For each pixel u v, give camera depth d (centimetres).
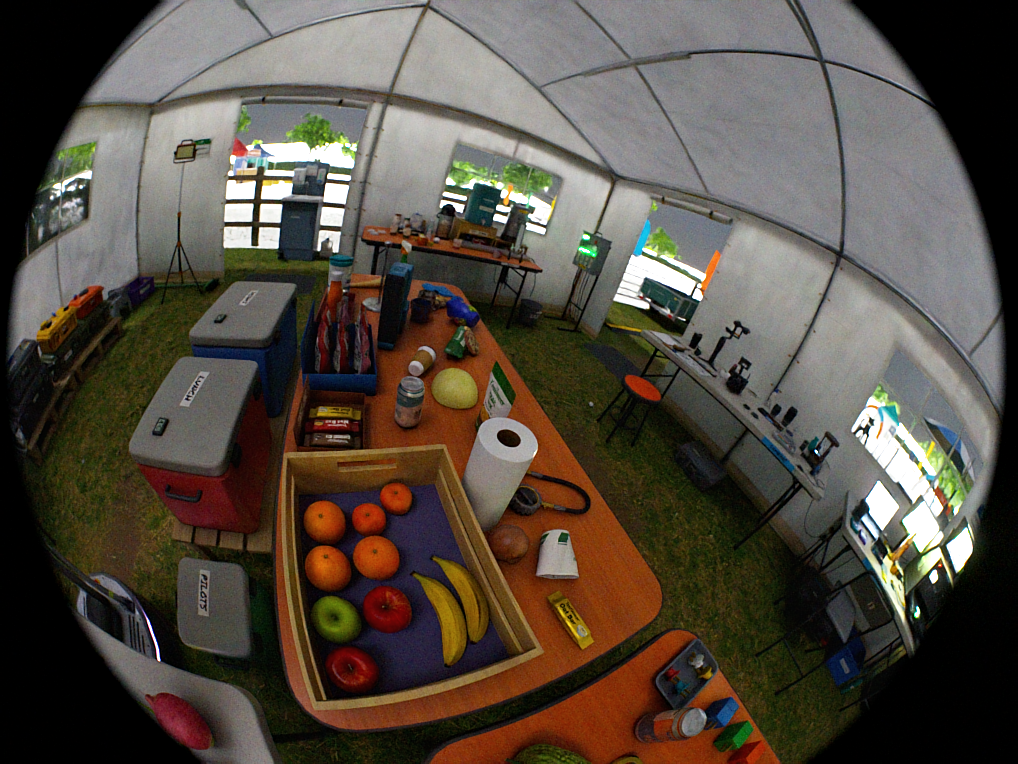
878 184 56.0
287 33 117.5
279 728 24.8
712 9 53.9
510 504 62.0
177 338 145.2
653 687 29.9
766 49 55.0
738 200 208.1
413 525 51.0
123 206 101.0
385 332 94.9
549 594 46.7
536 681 31.2
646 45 116.4
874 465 98.3
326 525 38.7
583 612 44.3
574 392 264.7
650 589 50.3
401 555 45.0
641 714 24.9
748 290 212.7
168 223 166.1
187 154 123.4
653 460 212.3
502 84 242.7
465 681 22.7
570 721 24.6
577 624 40.3
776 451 128.6
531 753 16.9
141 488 62.3
